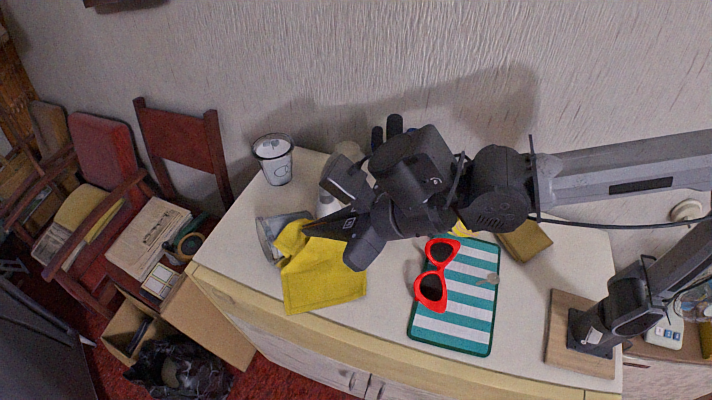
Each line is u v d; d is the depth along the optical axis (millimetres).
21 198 1109
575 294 511
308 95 676
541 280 535
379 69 574
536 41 431
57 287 1237
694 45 301
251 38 611
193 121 797
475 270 548
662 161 192
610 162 222
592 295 507
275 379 1089
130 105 949
